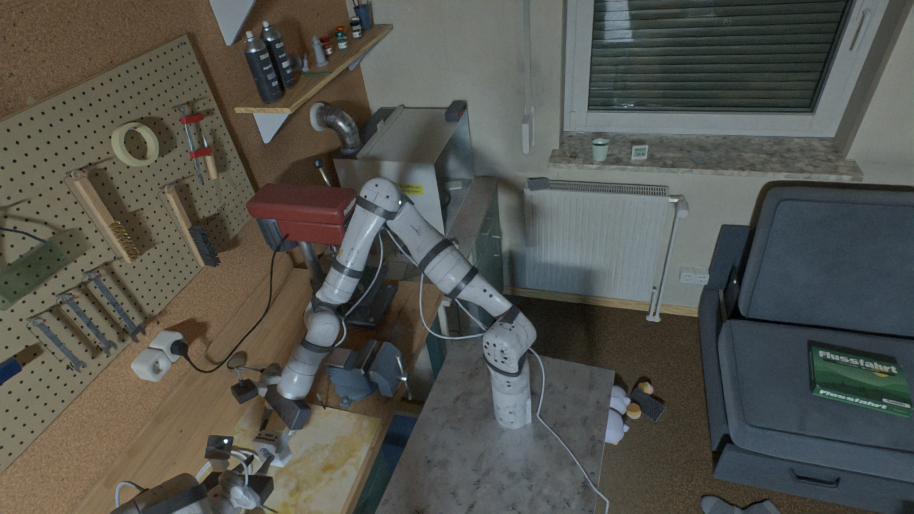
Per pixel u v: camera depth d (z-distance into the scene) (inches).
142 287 49.85
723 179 83.83
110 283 46.55
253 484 40.05
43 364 41.54
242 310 64.49
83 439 46.56
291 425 43.76
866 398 65.91
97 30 44.18
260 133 65.82
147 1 48.52
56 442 44.20
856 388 67.17
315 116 75.85
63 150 41.43
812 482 70.57
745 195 84.53
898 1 65.92
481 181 94.77
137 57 46.97
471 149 93.89
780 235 75.46
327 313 43.70
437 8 79.20
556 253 98.56
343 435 51.71
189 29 53.51
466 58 83.03
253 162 65.08
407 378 53.59
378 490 54.89
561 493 43.65
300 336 63.45
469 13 78.31
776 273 78.21
